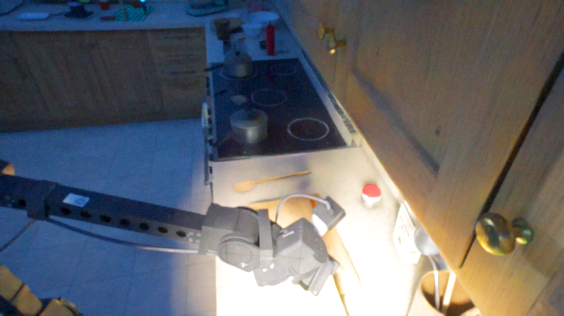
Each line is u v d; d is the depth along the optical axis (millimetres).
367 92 574
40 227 2305
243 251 527
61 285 1980
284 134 1534
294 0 1013
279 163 1371
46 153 2921
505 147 304
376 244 1064
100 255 2133
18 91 2878
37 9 2889
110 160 2857
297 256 533
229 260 541
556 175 263
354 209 1178
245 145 1464
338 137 1520
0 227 2309
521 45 280
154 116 3279
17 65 2726
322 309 765
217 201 1200
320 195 1229
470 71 348
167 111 3273
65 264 2085
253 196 1221
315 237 568
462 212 369
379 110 534
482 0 321
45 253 2147
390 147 511
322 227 595
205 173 1575
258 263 539
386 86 510
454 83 368
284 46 2350
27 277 2024
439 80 385
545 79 263
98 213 518
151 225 527
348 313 893
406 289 949
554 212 268
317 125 1596
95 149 2972
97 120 3202
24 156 2887
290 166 1356
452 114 379
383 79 515
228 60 1956
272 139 1502
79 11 2742
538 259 287
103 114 3111
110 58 2852
